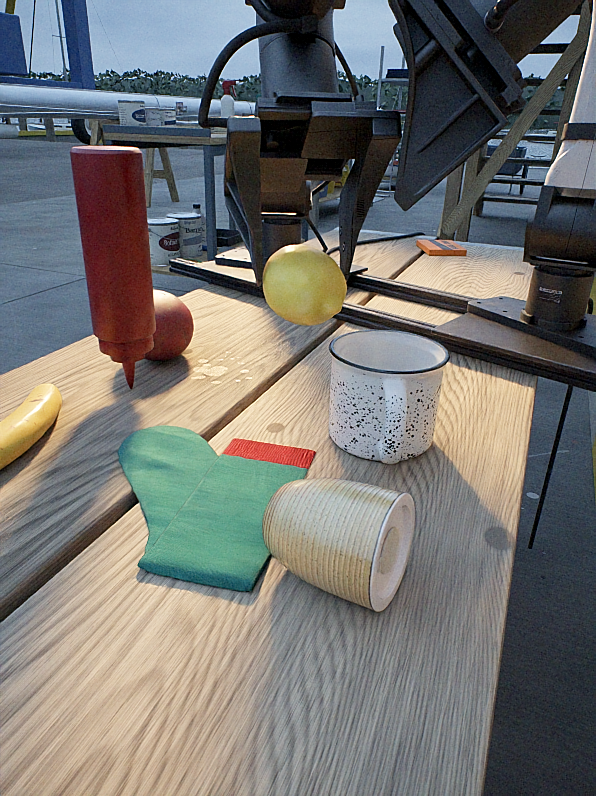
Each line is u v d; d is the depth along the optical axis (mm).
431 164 378
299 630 299
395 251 1171
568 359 583
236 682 271
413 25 349
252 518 374
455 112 363
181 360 622
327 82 412
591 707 986
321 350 661
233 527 366
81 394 541
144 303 504
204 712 257
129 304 495
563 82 4323
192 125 2775
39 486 407
